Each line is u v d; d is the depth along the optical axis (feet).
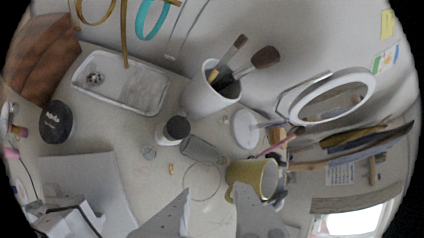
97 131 0.333
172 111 0.611
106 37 0.387
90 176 0.221
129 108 0.434
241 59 0.591
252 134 0.878
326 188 1.895
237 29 0.409
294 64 0.509
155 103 0.543
